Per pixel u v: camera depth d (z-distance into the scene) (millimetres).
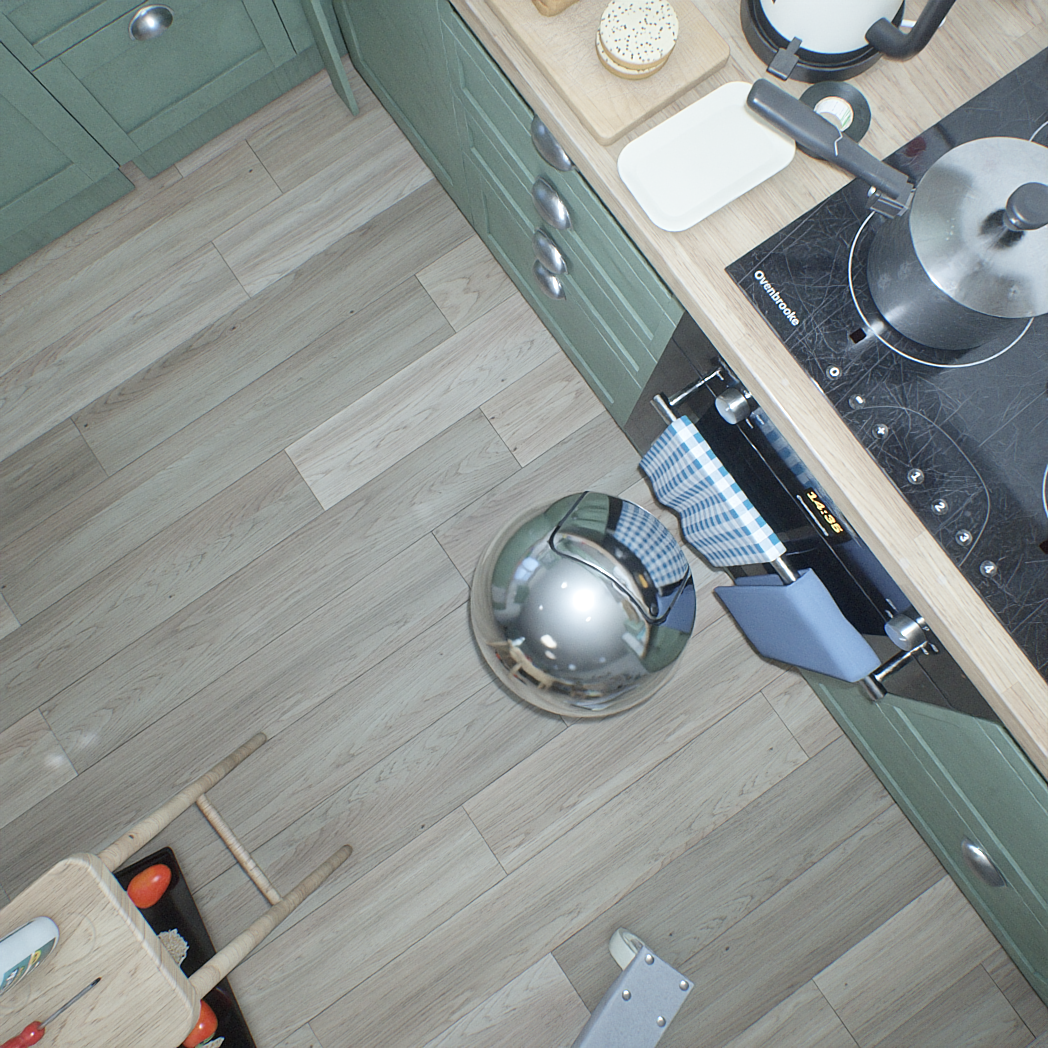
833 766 1557
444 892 1535
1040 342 726
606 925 1522
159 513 1645
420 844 1548
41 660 1607
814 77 759
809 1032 1492
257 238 1725
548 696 955
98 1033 904
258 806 1562
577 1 766
